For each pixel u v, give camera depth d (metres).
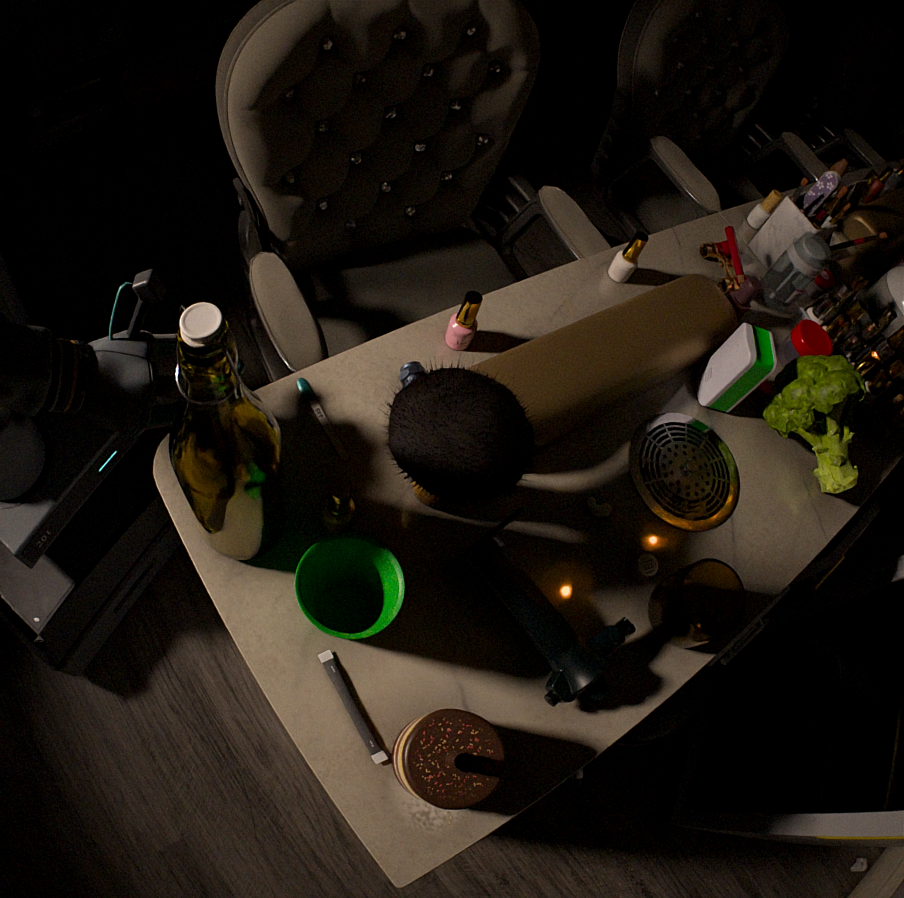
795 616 1.197
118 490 1.083
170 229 1.663
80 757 1.061
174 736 1.140
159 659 1.201
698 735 1.344
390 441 0.528
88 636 1.042
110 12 1.718
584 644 0.581
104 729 1.103
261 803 1.125
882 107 3.509
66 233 1.581
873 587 0.991
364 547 0.523
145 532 1.107
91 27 1.754
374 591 0.565
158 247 1.628
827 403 0.688
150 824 1.042
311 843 1.111
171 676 1.193
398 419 0.532
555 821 1.236
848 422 0.733
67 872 0.935
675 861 1.236
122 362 0.476
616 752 1.333
